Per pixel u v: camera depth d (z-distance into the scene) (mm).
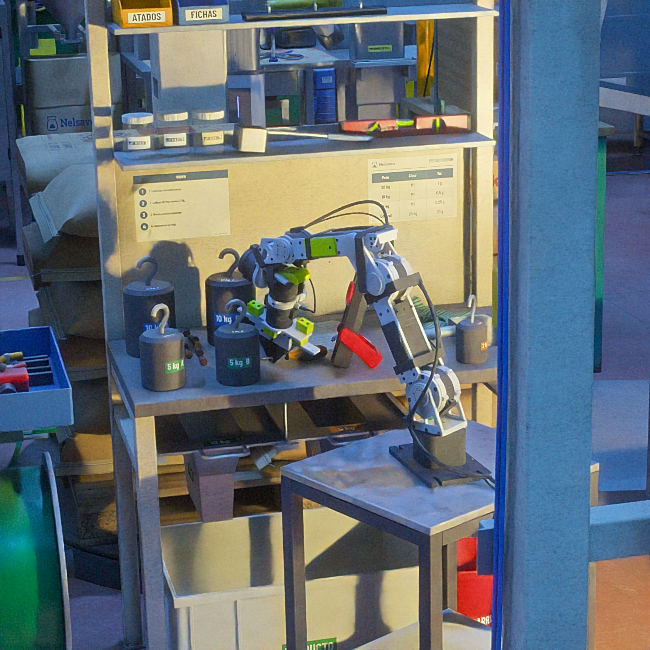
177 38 5546
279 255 3294
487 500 3014
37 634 3112
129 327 3546
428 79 6423
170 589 3500
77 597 4166
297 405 3637
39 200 4402
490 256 3852
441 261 3874
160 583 3400
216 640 3509
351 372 3422
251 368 3351
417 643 3345
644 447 4956
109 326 3677
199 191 3690
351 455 3250
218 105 5639
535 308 1833
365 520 3036
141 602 4130
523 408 1874
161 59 5552
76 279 4181
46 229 4106
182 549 3844
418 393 3130
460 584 3702
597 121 1793
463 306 3880
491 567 1998
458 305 3890
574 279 1835
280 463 4416
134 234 3681
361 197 3785
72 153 4567
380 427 3489
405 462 3180
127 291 3531
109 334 3682
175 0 3424
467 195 3846
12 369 3070
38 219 4239
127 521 3808
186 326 3766
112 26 3434
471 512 2966
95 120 3550
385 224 3216
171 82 5580
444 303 3903
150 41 5708
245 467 4394
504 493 1935
